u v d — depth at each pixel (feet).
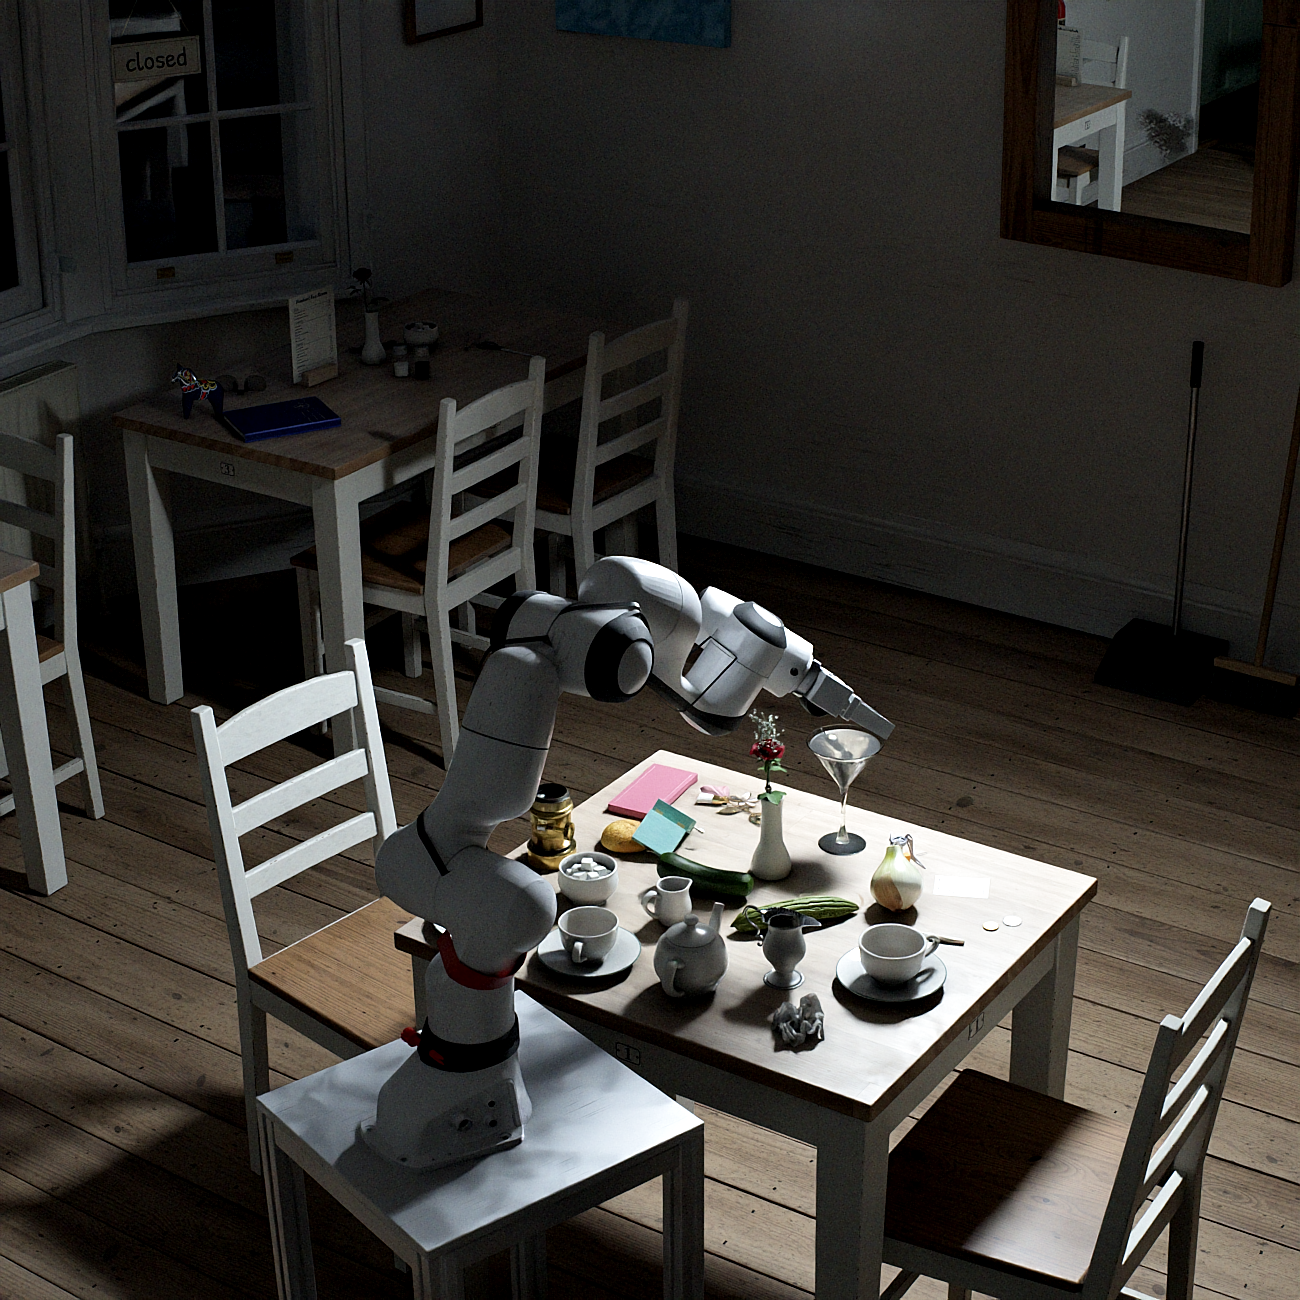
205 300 20.896
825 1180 10.786
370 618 19.349
